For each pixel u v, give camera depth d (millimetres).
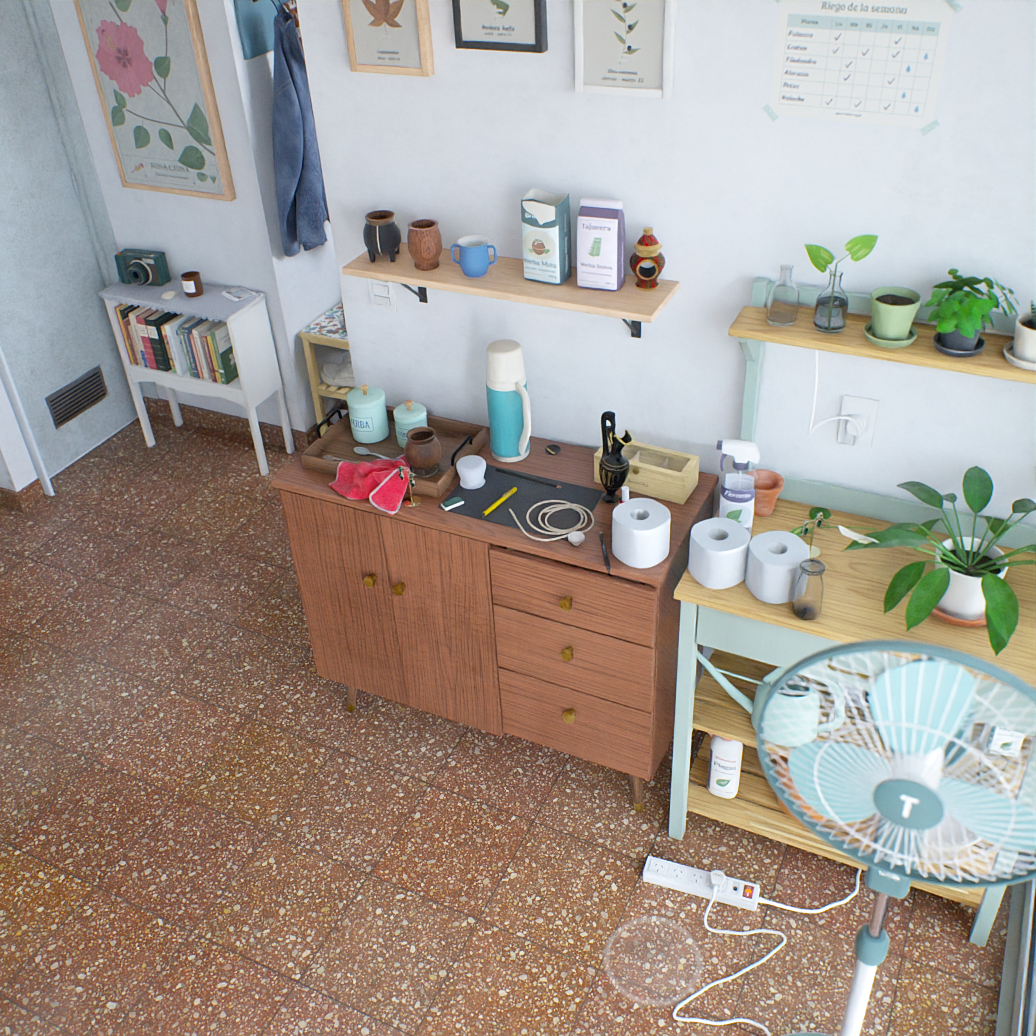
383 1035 2271
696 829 2662
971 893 2377
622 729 2493
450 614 2544
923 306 2047
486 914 2496
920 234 2008
